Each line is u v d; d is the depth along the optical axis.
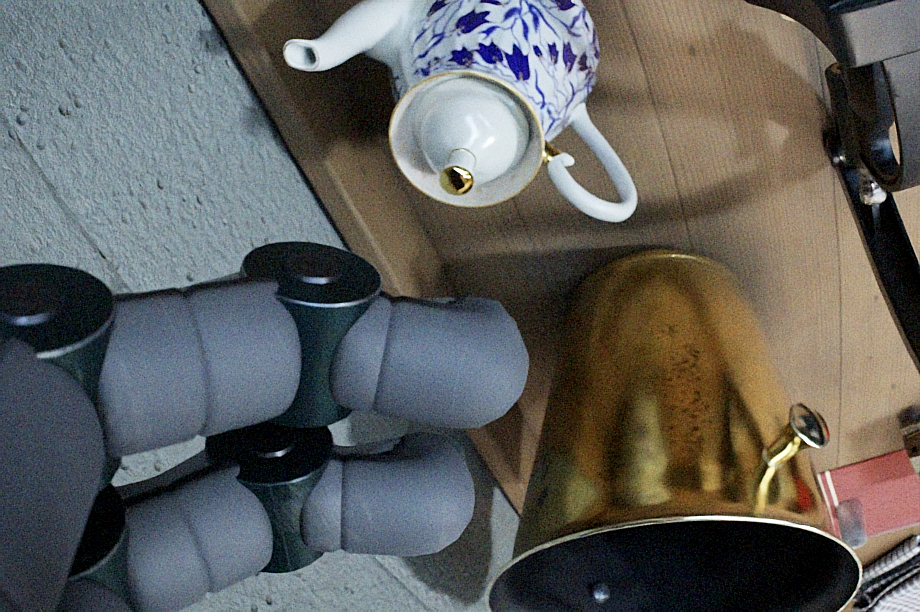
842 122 0.317
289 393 0.062
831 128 0.375
